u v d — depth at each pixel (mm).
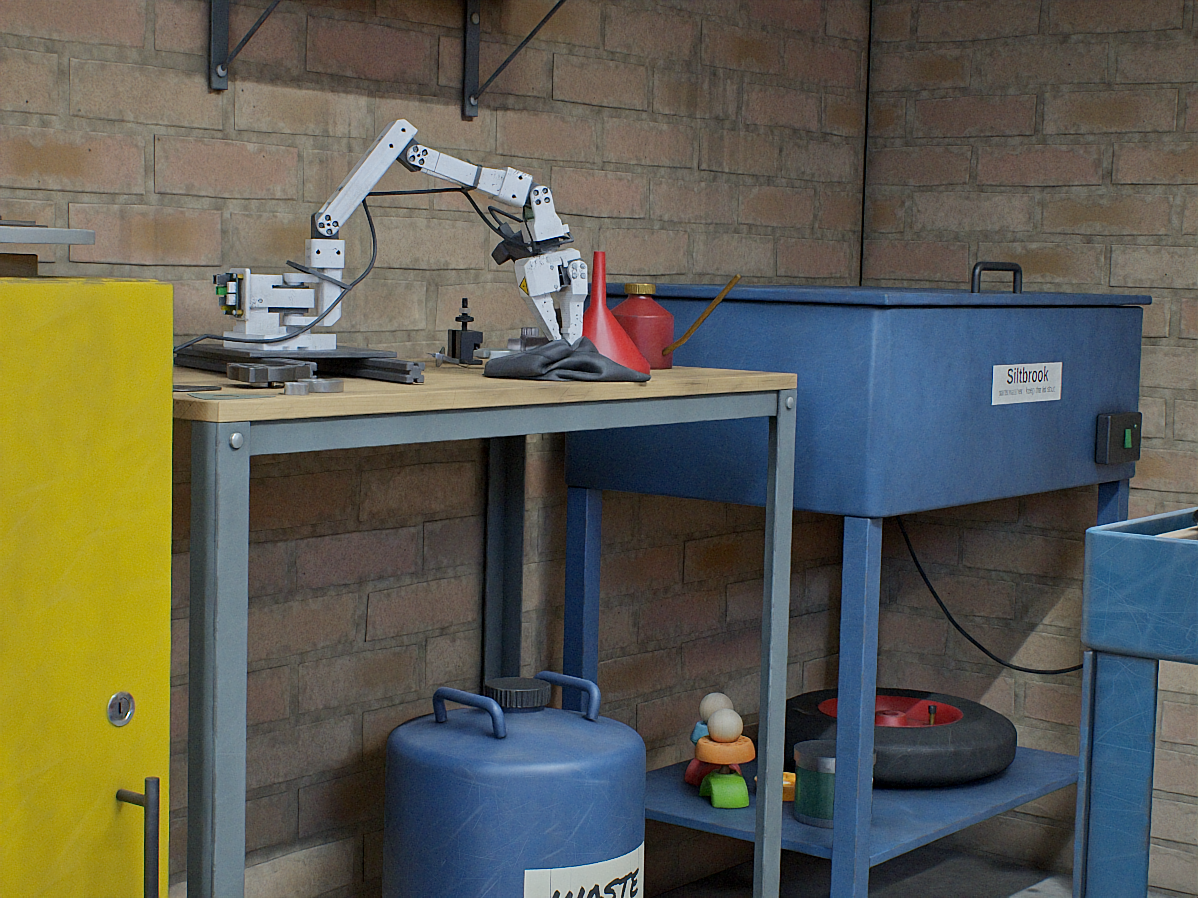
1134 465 3087
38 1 2132
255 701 2443
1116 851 874
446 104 2626
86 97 2188
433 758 2313
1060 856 3292
